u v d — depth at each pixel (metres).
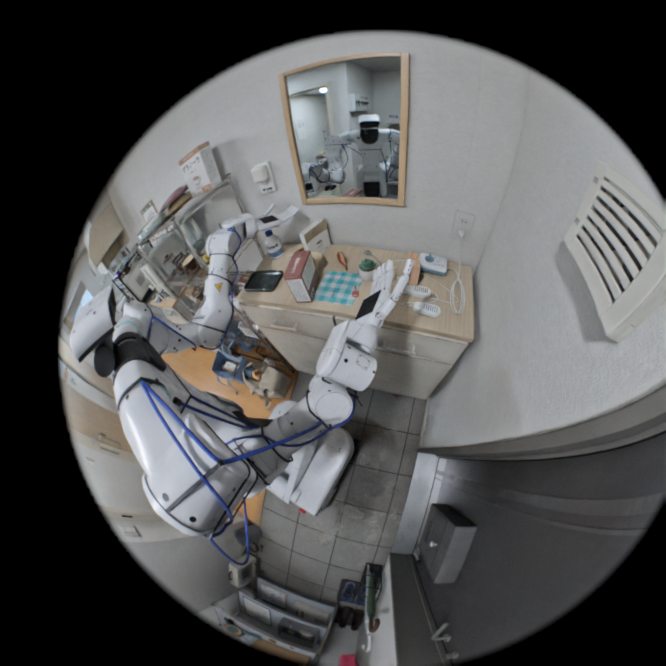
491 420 0.450
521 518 0.327
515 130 0.244
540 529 0.240
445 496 0.937
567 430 0.183
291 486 0.885
